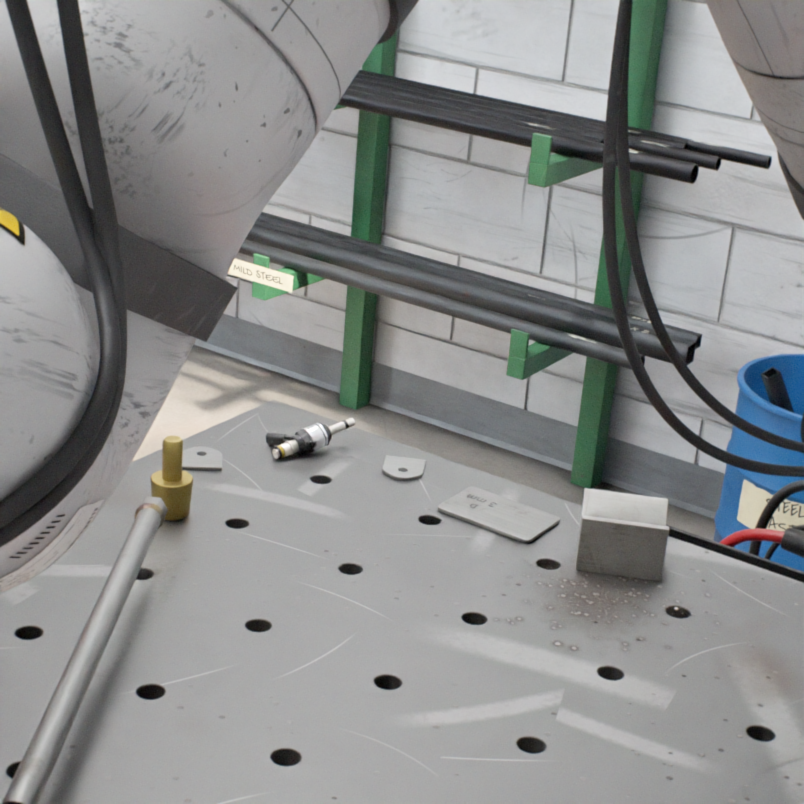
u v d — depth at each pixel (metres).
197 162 0.311
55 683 0.921
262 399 3.583
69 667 0.860
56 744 0.799
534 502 1.201
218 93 0.306
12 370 0.268
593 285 3.214
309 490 1.188
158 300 0.320
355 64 0.338
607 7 3.032
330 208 3.533
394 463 1.238
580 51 3.088
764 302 3.017
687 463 3.203
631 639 1.023
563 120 2.995
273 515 1.144
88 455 0.281
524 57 3.160
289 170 0.336
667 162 2.699
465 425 3.486
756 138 2.937
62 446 0.277
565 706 0.943
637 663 0.996
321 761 0.872
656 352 2.925
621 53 0.505
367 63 3.298
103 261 0.299
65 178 0.295
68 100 0.306
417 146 3.359
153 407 0.347
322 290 3.609
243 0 0.308
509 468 3.344
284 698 0.926
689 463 3.200
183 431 3.382
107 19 0.301
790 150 0.543
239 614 1.011
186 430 3.388
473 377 3.441
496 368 3.401
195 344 3.869
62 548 0.329
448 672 0.968
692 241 3.066
